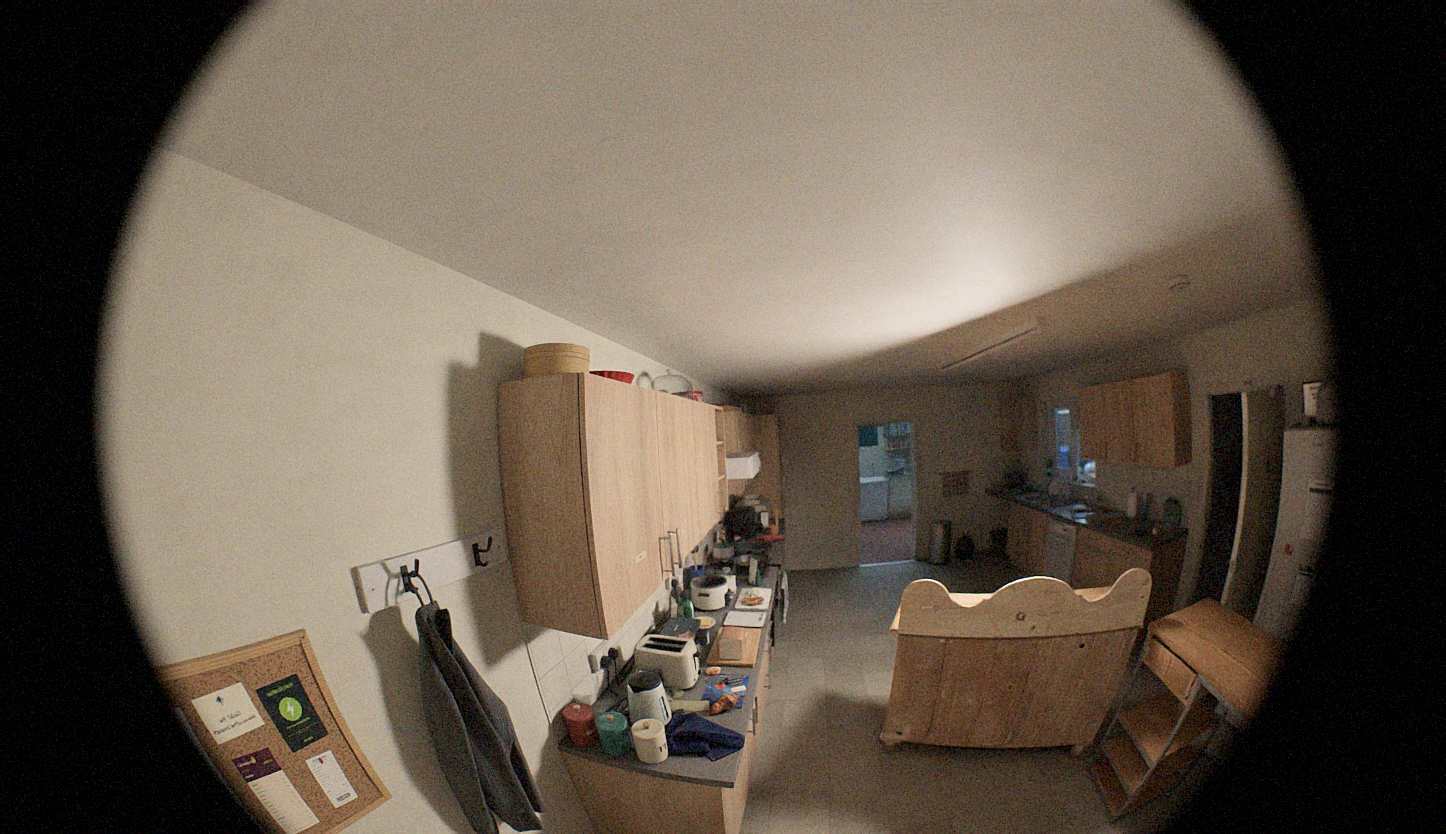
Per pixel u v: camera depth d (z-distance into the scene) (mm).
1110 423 2156
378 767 296
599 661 1216
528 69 295
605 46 288
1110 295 962
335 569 415
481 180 490
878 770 1300
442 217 559
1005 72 263
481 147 412
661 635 1460
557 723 917
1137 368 1953
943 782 1053
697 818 763
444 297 764
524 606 913
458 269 790
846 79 351
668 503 1429
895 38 266
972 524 4385
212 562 161
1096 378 2586
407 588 561
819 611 3536
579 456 891
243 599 200
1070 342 1883
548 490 907
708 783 769
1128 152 285
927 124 412
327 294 440
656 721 933
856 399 4845
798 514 4919
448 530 734
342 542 447
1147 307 991
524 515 921
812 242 851
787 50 311
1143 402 1714
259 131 139
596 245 804
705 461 2055
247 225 228
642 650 1328
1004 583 3187
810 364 2688
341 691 321
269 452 320
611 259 887
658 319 1437
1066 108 274
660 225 747
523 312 1088
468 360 855
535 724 825
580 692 1095
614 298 1167
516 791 491
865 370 3098
